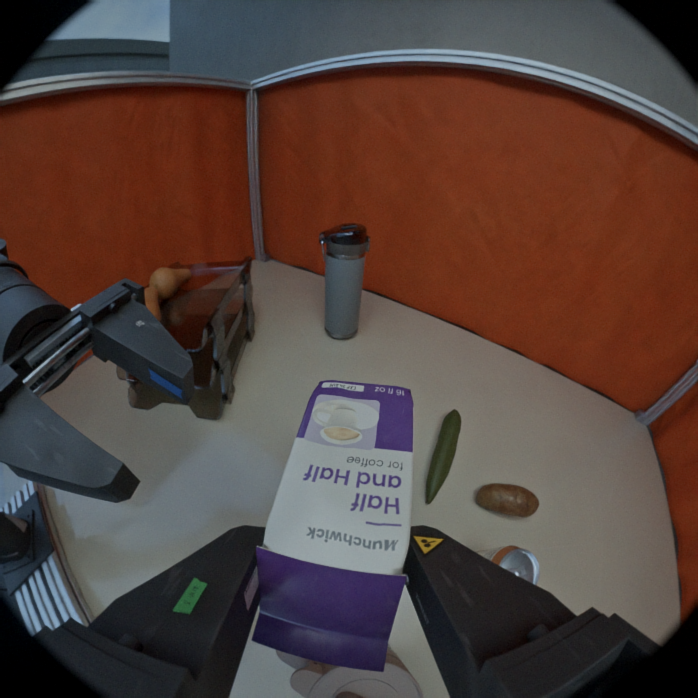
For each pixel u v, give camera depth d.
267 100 0.507
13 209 0.167
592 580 0.171
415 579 0.065
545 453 0.366
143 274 0.532
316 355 0.533
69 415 0.315
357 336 0.590
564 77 0.181
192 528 0.245
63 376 0.089
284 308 0.657
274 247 0.869
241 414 0.405
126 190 0.382
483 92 0.295
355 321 0.552
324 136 0.524
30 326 0.060
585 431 0.397
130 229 0.442
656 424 0.362
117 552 0.181
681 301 0.253
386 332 0.610
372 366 0.521
